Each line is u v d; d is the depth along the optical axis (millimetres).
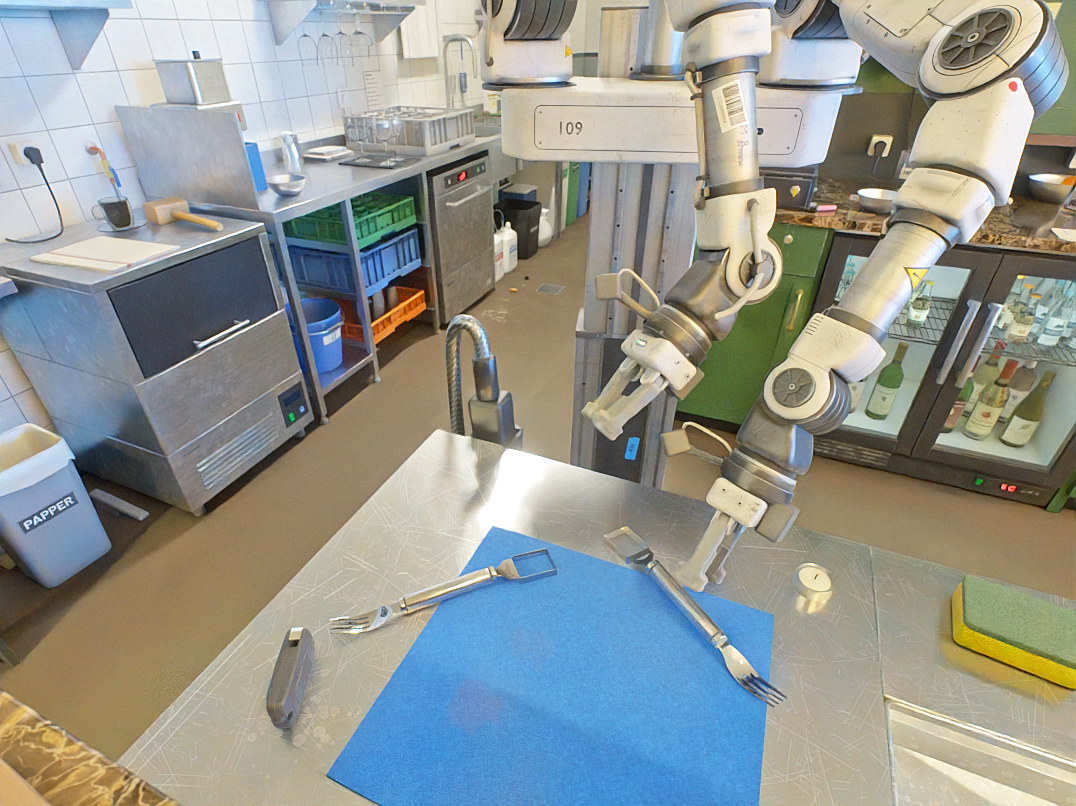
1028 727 473
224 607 1659
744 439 528
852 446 2139
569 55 763
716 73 483
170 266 1644
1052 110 1731
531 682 505
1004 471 1947
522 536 651
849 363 487
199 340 1784
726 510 518
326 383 2405
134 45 1989
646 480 1311
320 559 627
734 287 522
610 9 839
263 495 2059
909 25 522
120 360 1581
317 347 2384
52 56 1782
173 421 1760
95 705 1419
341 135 2963
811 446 533
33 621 1622
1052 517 1947
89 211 1972
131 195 2088
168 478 1838
